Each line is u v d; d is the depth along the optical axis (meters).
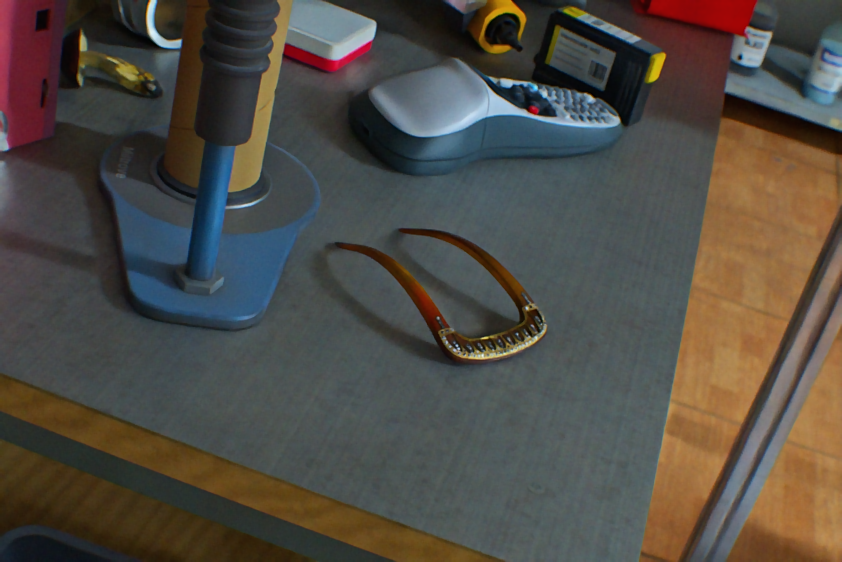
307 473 0.547
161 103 0.795
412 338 0.646
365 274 0.685
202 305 0.616
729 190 2.924
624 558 0.546
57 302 0.605
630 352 0.680
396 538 0.541
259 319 0.627
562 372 0.651
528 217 0.778
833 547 1.945
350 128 0.823
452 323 0.665
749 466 1.397
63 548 1.139
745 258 2.666
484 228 0.755
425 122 0.786
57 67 0.706
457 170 0.808
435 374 0.626
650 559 1.835
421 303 0.641
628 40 0.903
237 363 0.598
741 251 2.688
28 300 0.601
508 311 0.687
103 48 0.842
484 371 0.637
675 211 0.829
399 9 1.015
